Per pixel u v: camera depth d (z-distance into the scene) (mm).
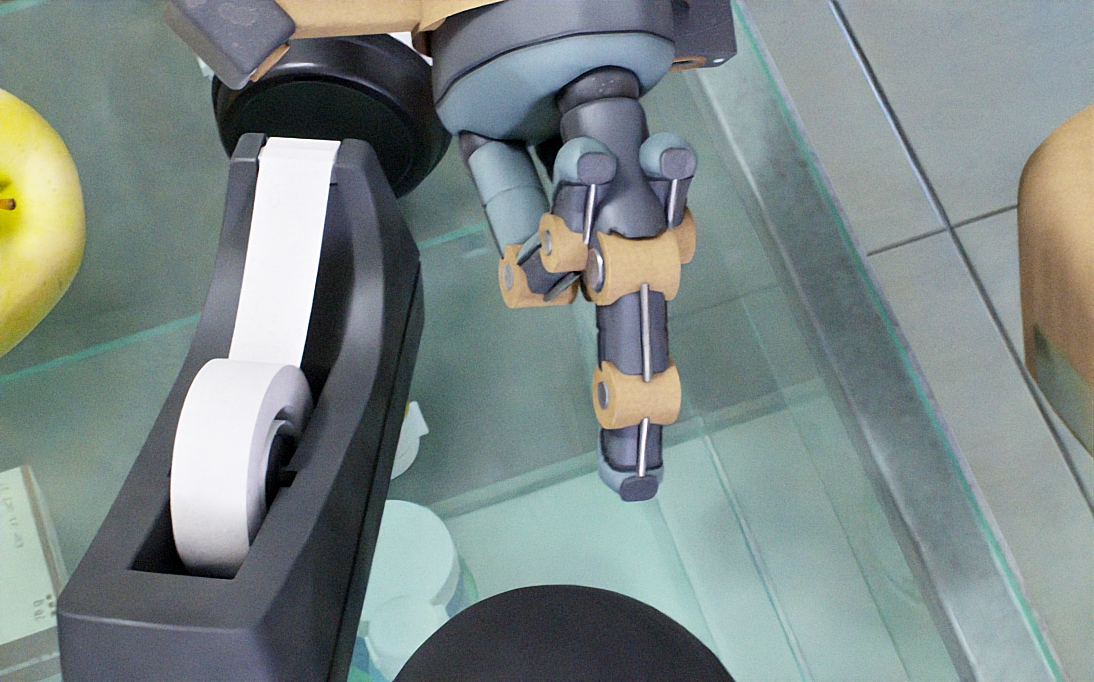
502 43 730
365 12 743
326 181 822
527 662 693
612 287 712
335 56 851
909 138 2191
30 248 853
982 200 2149
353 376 819
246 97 859
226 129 870
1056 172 909
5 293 847
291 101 862
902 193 2163
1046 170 912
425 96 863
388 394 825
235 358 813
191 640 744
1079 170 903
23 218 857
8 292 848
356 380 818
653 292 716
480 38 735
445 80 756
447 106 767
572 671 690
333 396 814
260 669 749
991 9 2253
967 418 2042
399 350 838
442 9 739
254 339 815
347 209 828
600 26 722
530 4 726
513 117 748
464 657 703
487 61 736
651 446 725
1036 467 2012
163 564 789
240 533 779
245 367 795
